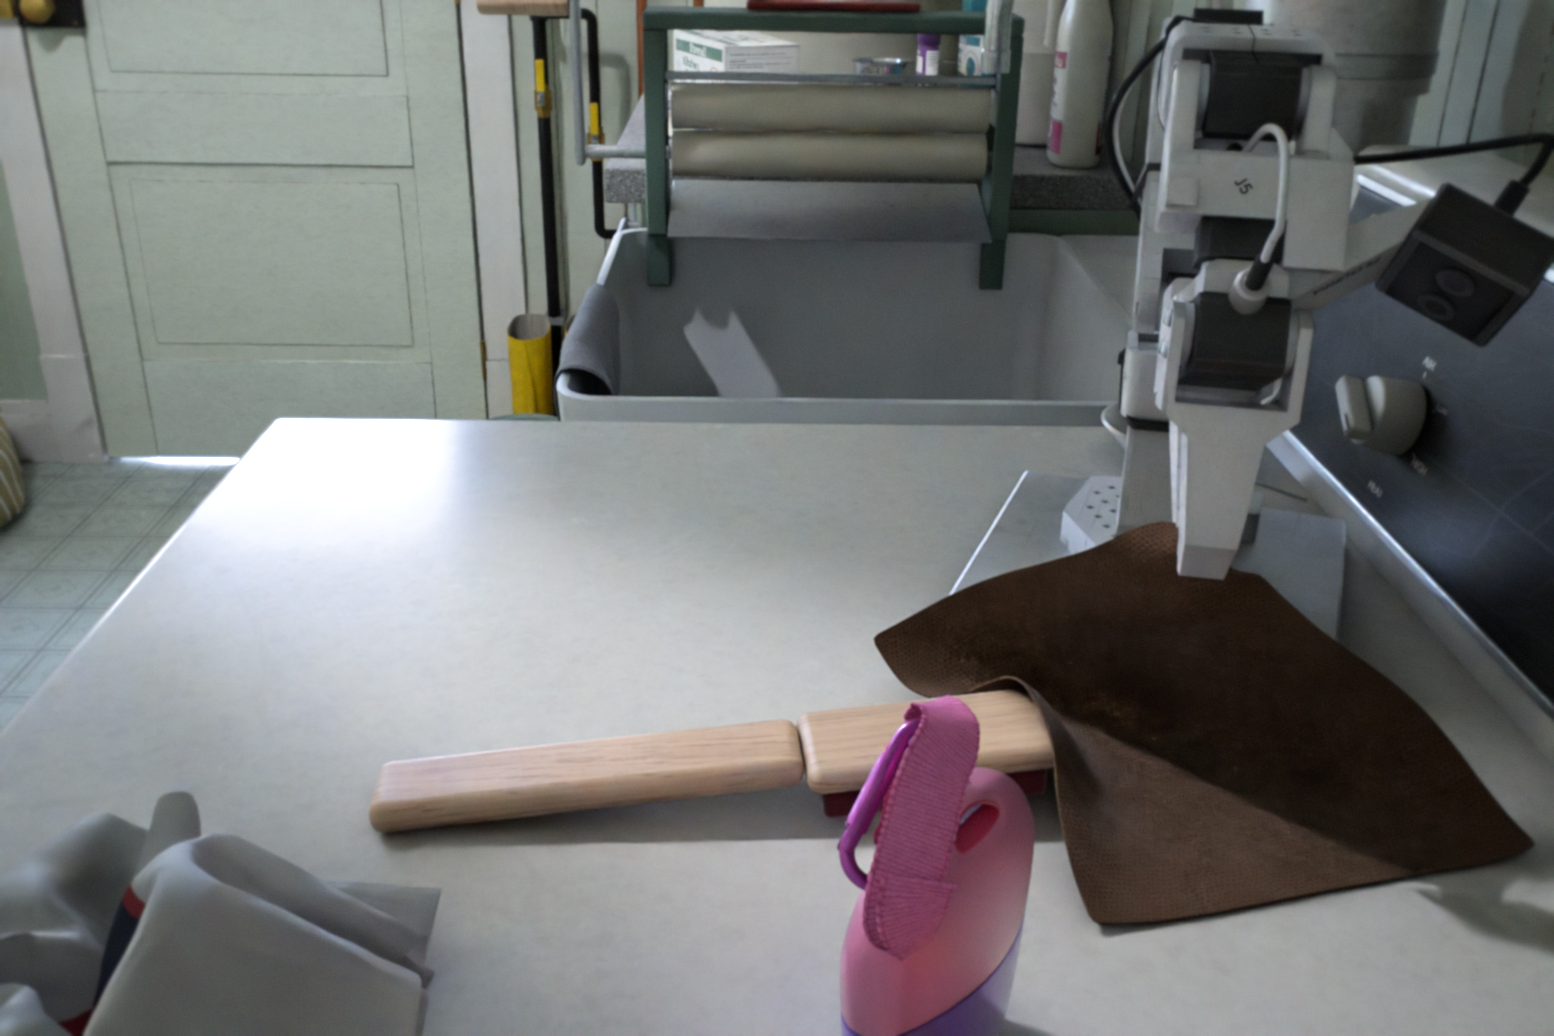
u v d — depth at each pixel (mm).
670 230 1484
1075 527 650
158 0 2752
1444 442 646
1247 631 492
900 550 695
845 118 1488
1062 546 663
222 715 549
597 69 2716
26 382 3080
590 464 789
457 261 2973
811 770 488
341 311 3017
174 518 2884
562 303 3035
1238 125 469
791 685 578
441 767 497
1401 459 680
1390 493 683
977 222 1515
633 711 558
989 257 1555
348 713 552
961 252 1567
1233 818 498
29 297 3002
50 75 2801
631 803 487
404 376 3075
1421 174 724
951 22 1439
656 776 486
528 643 605
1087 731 546
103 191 2897
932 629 570
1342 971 431
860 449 817
